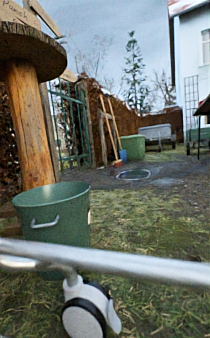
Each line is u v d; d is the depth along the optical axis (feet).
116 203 3.616
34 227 1.352
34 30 2.580
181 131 23.538
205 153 10.881
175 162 8.507
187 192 3.789
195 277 0.521
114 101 13.850
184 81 22.117
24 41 2.649
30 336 1.177
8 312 1.378
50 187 2.285
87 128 9.022
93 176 7.234
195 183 4.419
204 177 4.921
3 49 2.786
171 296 1.351
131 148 11.243
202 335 1.065
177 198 3.491
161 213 2.876
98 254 0.662
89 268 0.652
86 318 1.008
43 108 5.027
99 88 11.096
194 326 1.121
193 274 0.526
